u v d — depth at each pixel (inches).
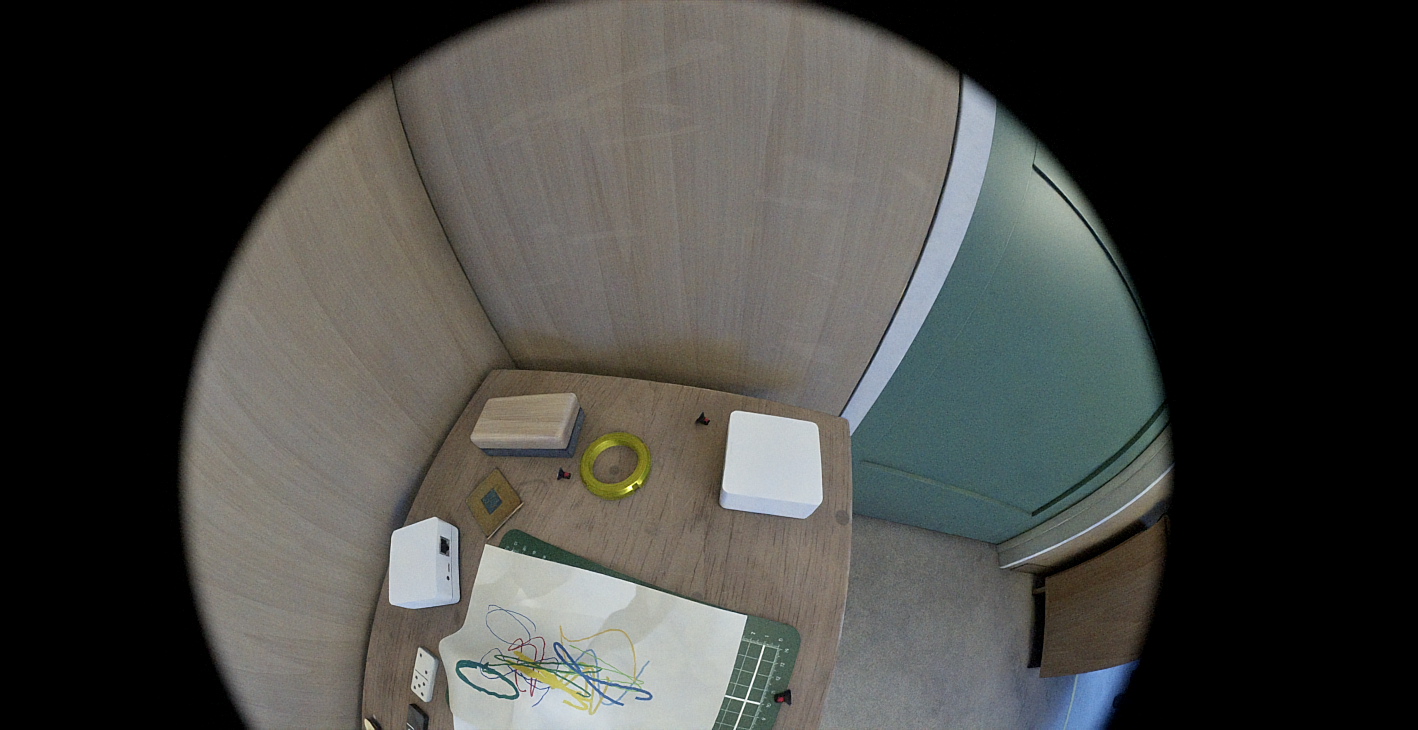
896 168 3.27
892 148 2.77
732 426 8.34
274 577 2.98
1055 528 14.13
